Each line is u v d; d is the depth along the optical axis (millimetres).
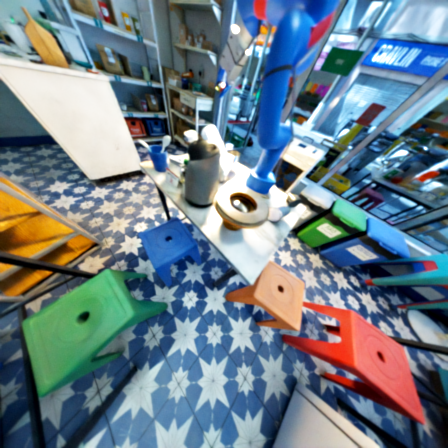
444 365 947
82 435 330
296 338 762
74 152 1066
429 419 746
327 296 1101
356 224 1005
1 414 501
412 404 456
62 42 931
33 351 359
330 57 939
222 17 1191
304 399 632
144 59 1705
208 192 418
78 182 1326
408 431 698
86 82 876
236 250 391
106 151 1209
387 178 1276
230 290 967
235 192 390
